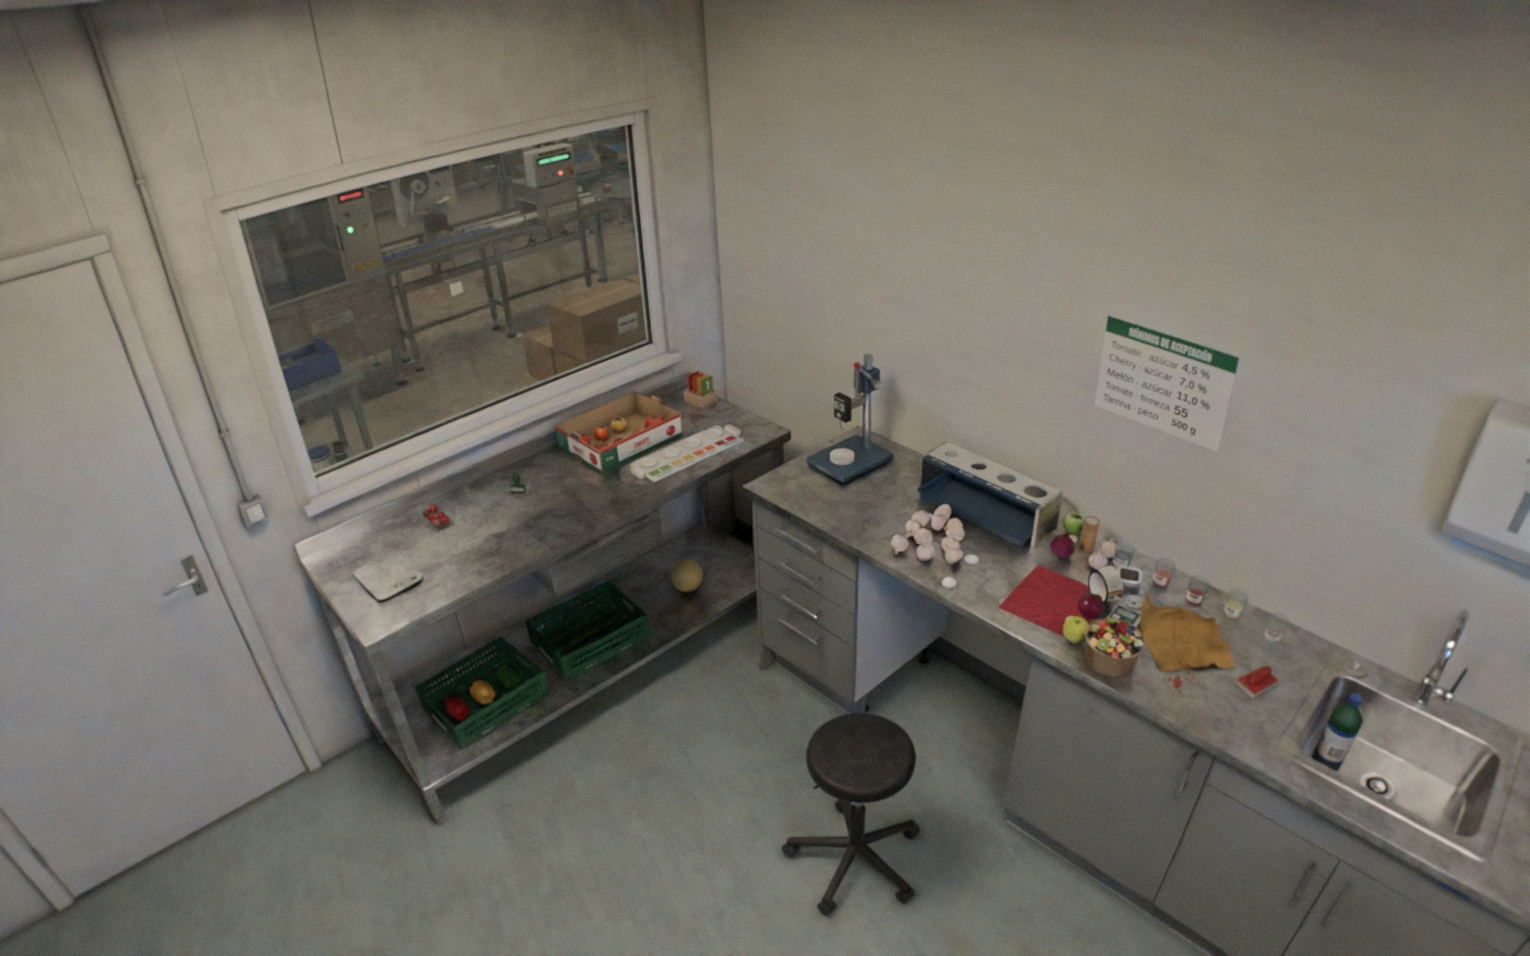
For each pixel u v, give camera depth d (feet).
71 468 7.777
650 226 11.664
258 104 7.792
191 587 9.042
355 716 11.129
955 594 8.809
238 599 9.428
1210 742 6.969
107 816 9.154
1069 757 8.482
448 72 8.959
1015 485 9.557
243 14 7.385
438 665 11.625
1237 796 7.081
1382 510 7.042
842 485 10.585
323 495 9.831
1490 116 5.406
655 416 11.814
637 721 11.575
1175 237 7.598
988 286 9.393
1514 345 5.812
